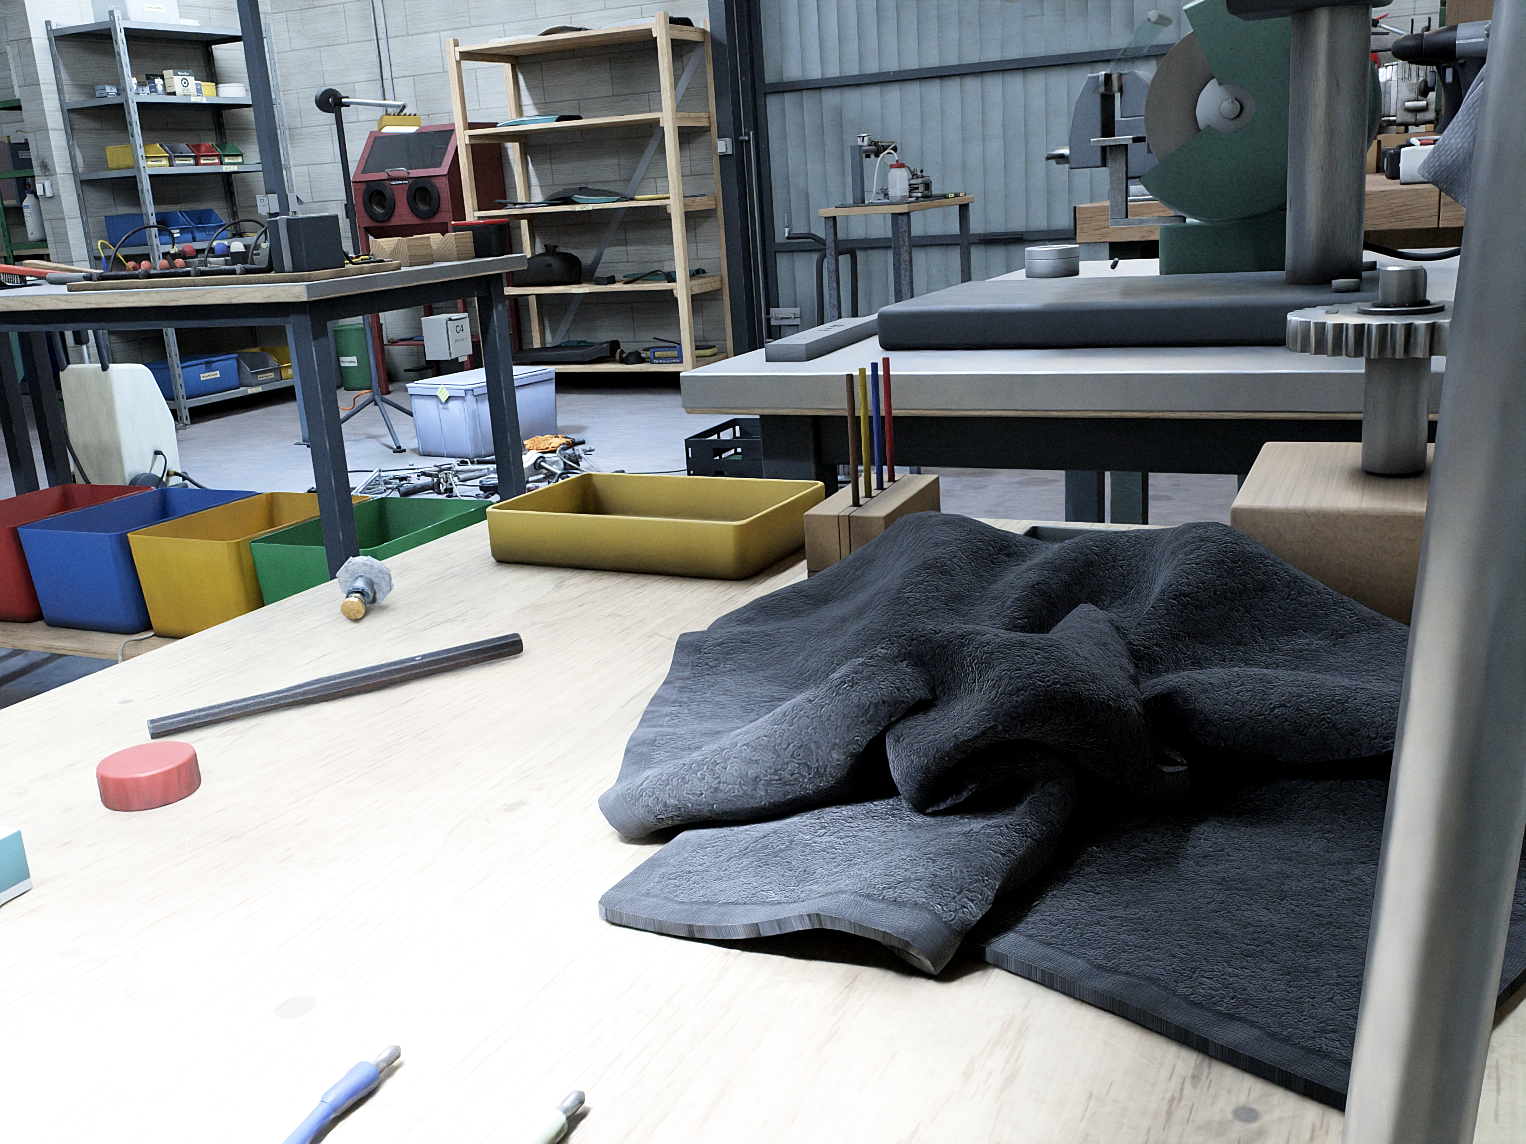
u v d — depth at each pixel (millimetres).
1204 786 437
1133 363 868
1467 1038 163
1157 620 499
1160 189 1243
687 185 7123
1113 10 6127
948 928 355
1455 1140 167
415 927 400
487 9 7346
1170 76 1234
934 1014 342
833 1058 328
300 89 7973
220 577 2727
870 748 432
